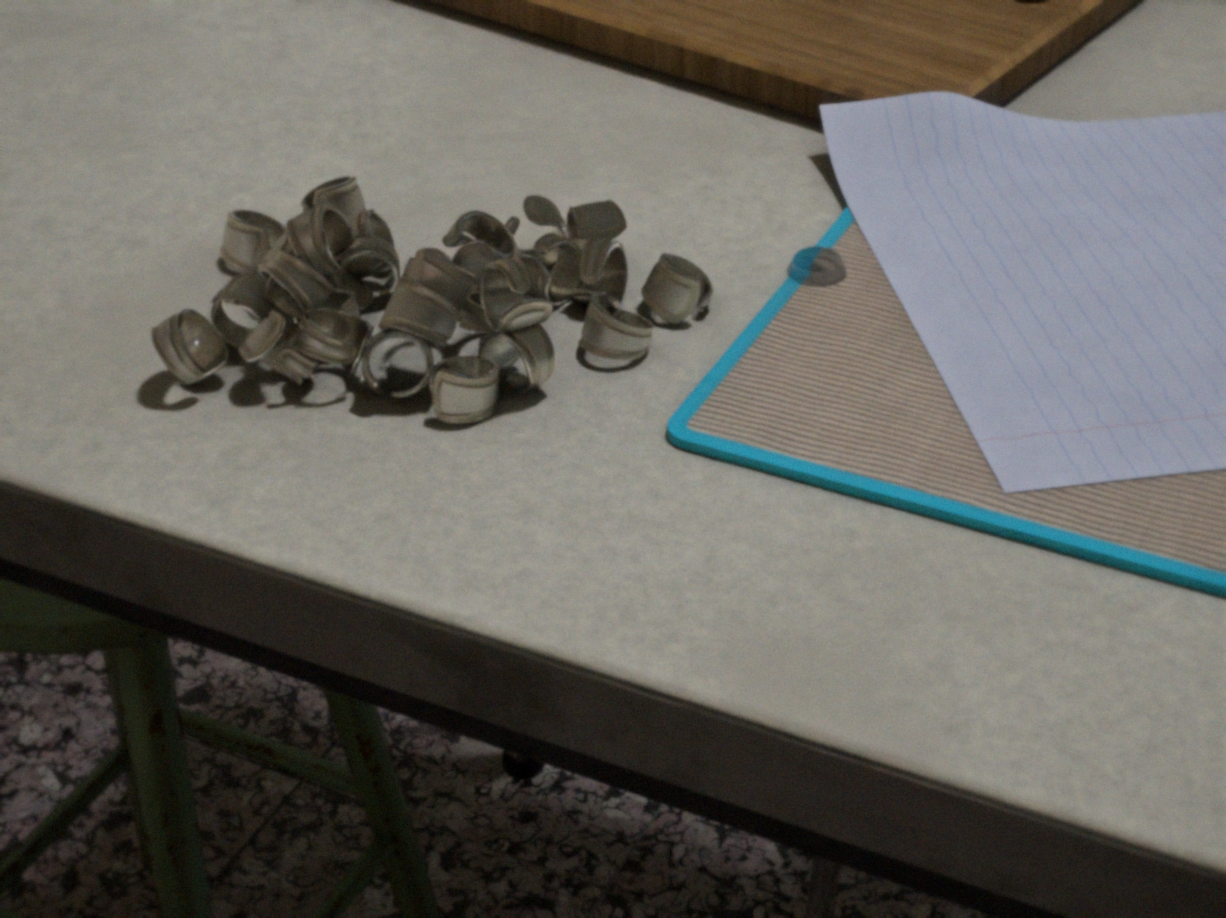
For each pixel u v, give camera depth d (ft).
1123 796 1.613
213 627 1.930
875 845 1.696
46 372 2.106
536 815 5.112
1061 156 2.460
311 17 2.805
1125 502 1.900
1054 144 2.481
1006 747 1.658
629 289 2.229
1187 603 1.800
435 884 4.931
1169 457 1.952
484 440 2.005
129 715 3.590
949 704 1.699
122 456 1.987
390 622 1.817
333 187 2.298
